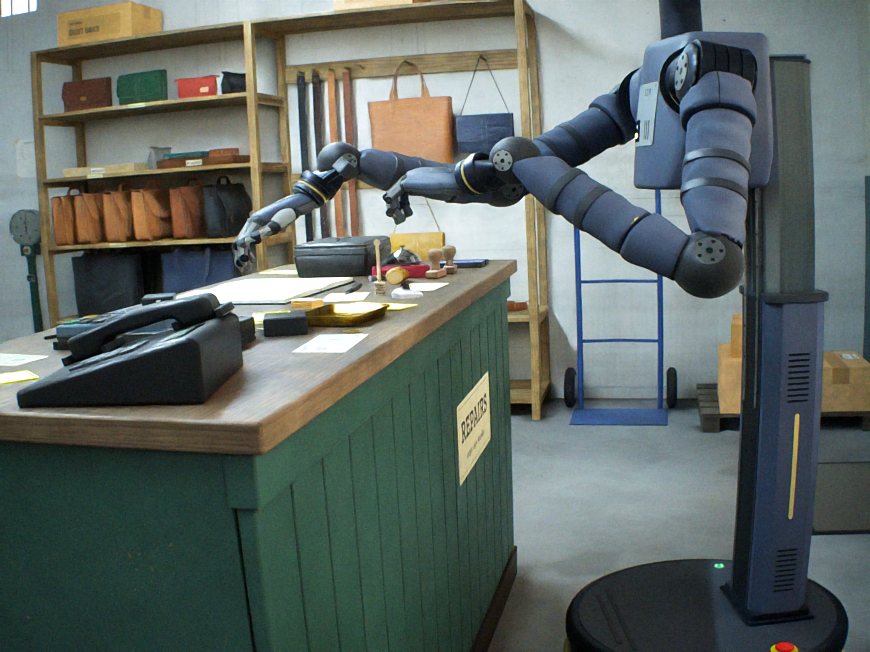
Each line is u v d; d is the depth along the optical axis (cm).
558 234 436.6
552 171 125.7
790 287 151.9
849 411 362.5
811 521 159.7
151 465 89.8
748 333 162.0
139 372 91.1
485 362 207.1
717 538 264.6
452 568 173.6
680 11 147.1
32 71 439.4
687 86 127.5
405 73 436.6
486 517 208.2
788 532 158.1
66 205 452.1
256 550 89.0
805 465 155.9
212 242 432.6
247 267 147.8
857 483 298.9
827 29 389.7
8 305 515.6
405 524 141.3
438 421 162.9
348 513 115.3
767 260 152.7
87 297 460.5
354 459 118.0
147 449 87.5
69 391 91.7
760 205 152.5
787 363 152.7
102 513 92.3
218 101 431.8
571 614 172.4
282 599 94.1
